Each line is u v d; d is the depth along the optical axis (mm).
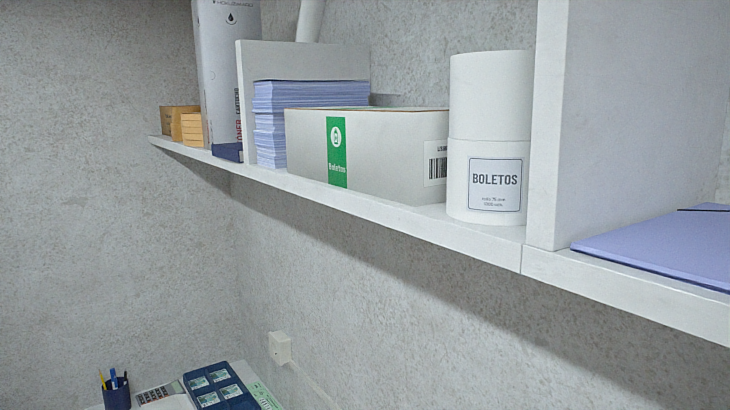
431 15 815
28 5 1417
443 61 805
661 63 400
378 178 562
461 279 839
